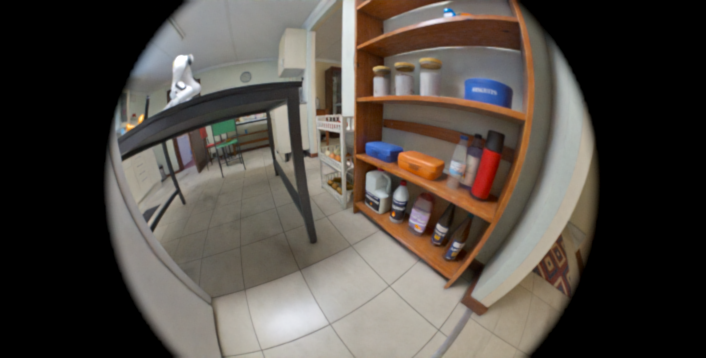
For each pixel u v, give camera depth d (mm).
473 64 374
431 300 504
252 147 3151
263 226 953
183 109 252
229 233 840
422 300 513
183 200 1038
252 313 416
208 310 298
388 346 344
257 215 1056
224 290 469
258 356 243
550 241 152
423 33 362
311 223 784
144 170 866
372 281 635
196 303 253
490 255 510
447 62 468
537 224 202
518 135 309
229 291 476
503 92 238
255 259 696
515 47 160
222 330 281
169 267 210
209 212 1014
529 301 249
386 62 748
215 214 1002
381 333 400
